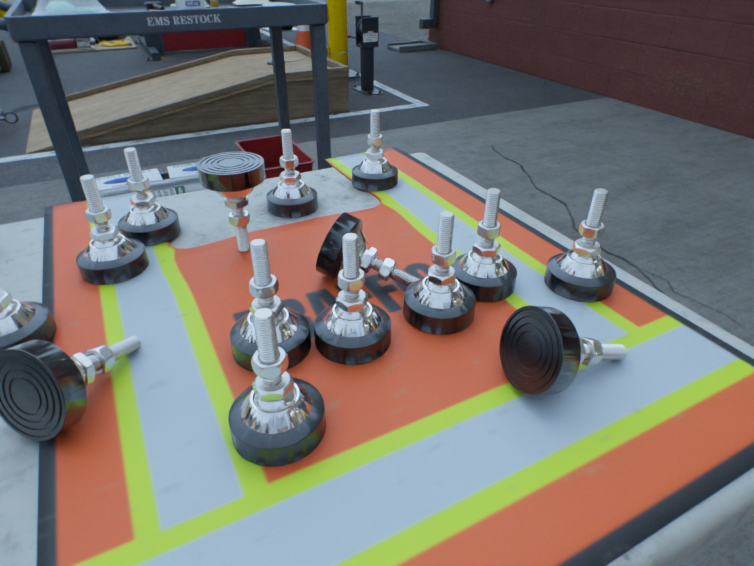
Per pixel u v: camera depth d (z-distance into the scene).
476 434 0.332
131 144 3.050
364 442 0.327
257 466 0.311
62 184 2.546
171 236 0.545
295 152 2.043
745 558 1.014
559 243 0.545
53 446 0.323
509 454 0.320
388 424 0.339
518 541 0.273
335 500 0.293
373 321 0.390
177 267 0.500
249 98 3.322
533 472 0.309
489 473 0.308
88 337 0.411
